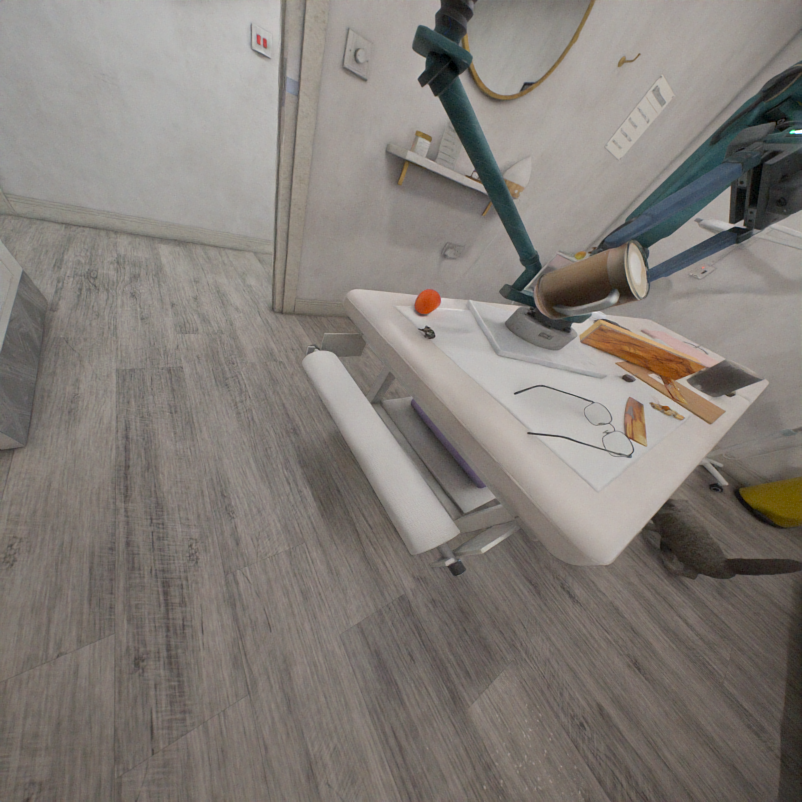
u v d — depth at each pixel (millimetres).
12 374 751
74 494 681
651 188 1854
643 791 606
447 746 566
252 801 455
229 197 1787
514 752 589
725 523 1429
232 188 1753
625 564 1041
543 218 1749
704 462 1645
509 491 319
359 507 882
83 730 455
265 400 1085
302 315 1651
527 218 1698
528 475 307
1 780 406
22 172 1380
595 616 859
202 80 1348
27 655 491
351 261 1484
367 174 1154
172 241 1835
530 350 542
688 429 532
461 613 751
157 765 452
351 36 817
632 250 288
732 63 1344
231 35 1271
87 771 431
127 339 1096
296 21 761
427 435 894
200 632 576
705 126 1612
